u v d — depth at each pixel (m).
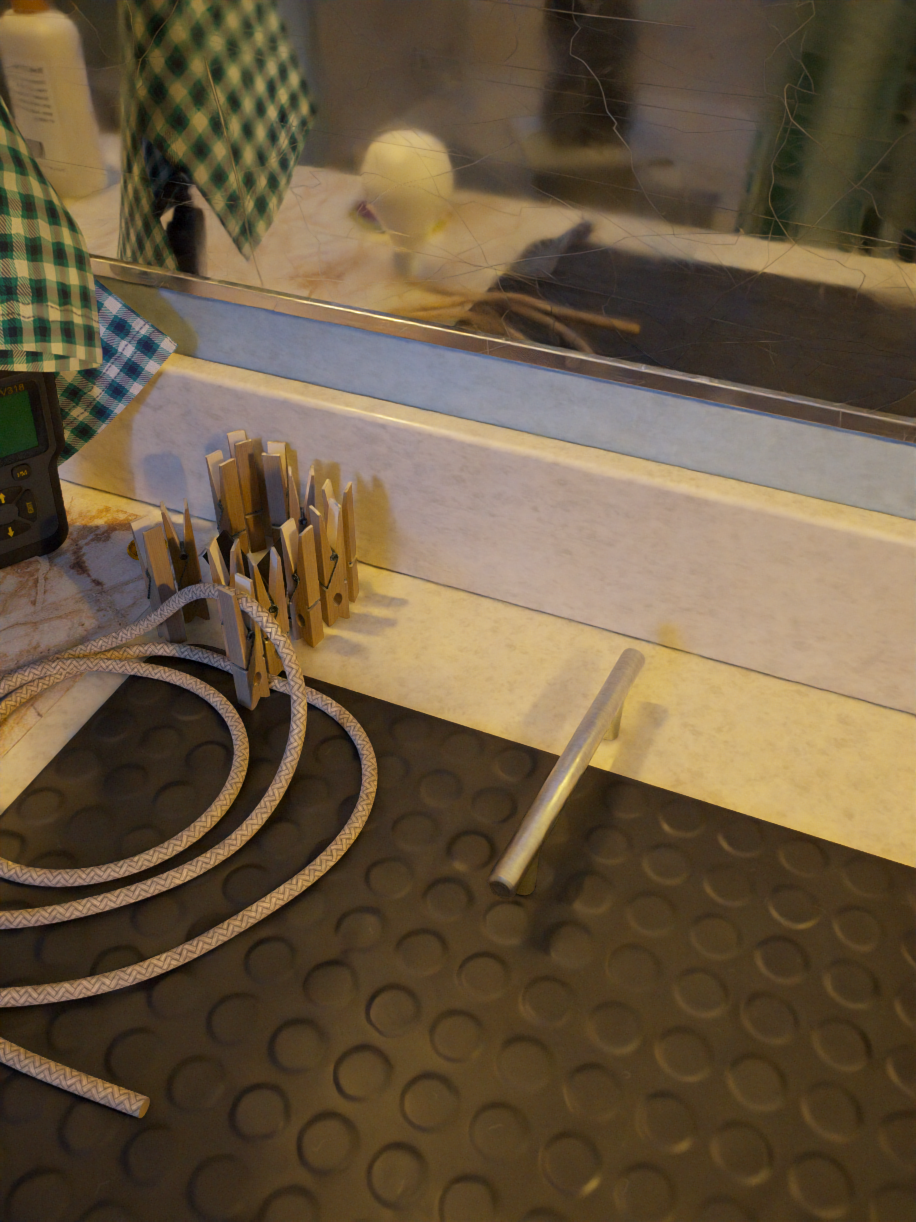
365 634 0.558
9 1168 0.353
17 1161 0.355
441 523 0.558
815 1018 0.395
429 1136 0.362
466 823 0.461
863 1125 0.366
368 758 0.479
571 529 0.526
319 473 0.570
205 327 0.562
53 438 0.552
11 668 0.535
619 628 0.555
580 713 0.516
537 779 0.480
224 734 0.499
